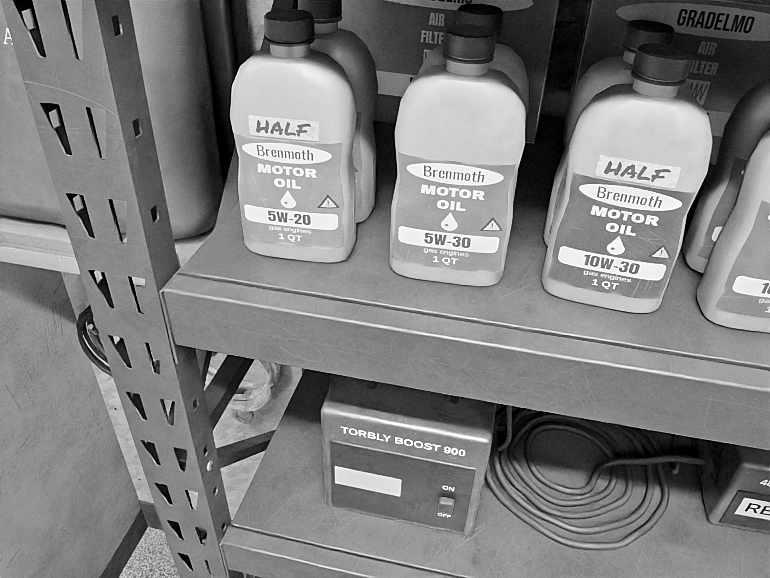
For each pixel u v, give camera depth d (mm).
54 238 880
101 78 433
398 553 776
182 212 866
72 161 481
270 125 503
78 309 1429
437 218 520
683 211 473
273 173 530
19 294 1255
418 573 758
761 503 772
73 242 530
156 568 1836
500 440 931
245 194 549
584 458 907
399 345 522
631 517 817
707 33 713
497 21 513
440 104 467
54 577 1502
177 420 644
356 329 522
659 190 464
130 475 1799
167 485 723
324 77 484
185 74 775
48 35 422
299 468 877
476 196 504
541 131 869
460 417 713
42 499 1419
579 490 849
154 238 524
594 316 532
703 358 496
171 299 549
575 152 475
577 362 492
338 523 808
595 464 899
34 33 448
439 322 521
